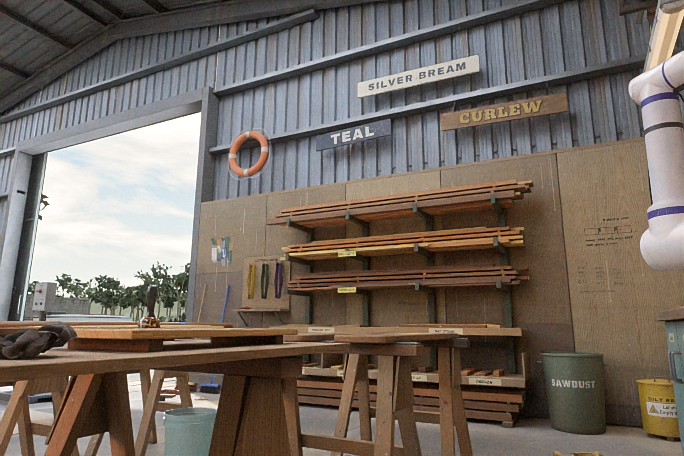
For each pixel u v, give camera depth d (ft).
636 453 9.844
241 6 22.898
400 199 15.106
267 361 3.490
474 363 14.555
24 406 8.016
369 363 16.021
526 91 16.155
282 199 19.164
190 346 3.388
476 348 14.612
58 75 29.655
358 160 18.732
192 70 24.365
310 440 7.287
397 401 5.894
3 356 2.062
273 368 3.455
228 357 2.789
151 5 25.142
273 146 20.952
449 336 8.534
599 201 13.819
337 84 20.045
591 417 11.591
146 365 2.270
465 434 8.846
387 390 5.975
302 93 20.709
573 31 15.844
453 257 15.487
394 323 15.980
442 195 14.482
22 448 8.119
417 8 18.822
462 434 8.870
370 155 18.522
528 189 14.154
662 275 12.768
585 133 15.059
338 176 19.029
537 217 14.525
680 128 5.412
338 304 17.089
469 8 17.882
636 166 13.552
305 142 20.128
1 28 27.132
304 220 16.705
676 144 5.356
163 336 2.740
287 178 20.188
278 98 21.291
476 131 16.827
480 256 15.092
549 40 16.158
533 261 14.335
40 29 27.601
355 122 18.696
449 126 16.652
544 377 12.597
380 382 6.068
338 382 15.072
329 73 20.238
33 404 15.402
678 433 10.842
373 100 18.947
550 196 14.468
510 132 16.206
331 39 20.537
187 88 24.366
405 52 18.780
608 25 15.426
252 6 22.544
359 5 20.192
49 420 12.778
